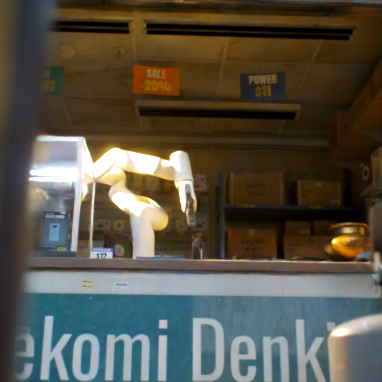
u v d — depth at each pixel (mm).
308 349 2040
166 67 4264
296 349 2038
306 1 2438
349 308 2086
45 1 296
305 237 4786
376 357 827
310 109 4903
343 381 860
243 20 3448
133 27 3438
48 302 2055
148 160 2499
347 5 2445
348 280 2120
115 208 5151
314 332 2057
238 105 4553
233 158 5346
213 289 2094
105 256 2153
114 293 2077
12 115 264
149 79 3955
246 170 5317
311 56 4099
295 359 2029
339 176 5332
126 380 1989
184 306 2067
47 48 296
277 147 5392
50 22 301
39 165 283
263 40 3911
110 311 2053
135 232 2525
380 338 831
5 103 261
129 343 2024
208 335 2041
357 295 2106
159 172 2467
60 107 4915
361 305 2090
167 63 4210
